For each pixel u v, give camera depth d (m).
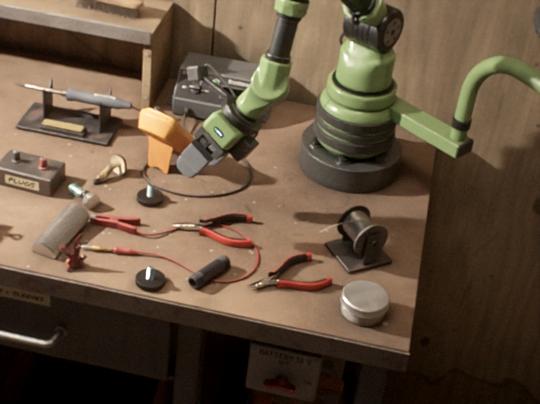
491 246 2.122
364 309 1.495
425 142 1.945
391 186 1.815
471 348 2.286
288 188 1.779
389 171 1.789
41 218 1.645
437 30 1.879
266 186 1.777
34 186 1.686
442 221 2.111
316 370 1.579
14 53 2.063
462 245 2.135
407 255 1.661
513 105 1.933
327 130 1.760
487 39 1.869
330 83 1.741
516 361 2.280
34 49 2.076
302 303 1.542
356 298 1.514
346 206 1.753
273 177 1.801
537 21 1.388
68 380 2.314
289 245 1.652
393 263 1.641
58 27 1.850
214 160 1.644
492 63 1.561
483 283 2.179
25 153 1.726
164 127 1.704
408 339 1.501
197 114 1.921
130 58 2.043
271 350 1.574
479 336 2.262
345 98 1.719
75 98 1.837
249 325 1.511
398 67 1.936
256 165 1.826
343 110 1.731
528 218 2.066
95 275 1.547
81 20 1.833
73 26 1.843
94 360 1.647
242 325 1.514
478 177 2.036
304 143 1.813
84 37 2.037
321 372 2.132
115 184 1.739
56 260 1.566
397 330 1.515
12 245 1.584
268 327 1.506
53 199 1.688
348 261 1.624
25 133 1.836
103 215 1.646
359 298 1.514
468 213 2.088
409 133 1.965
